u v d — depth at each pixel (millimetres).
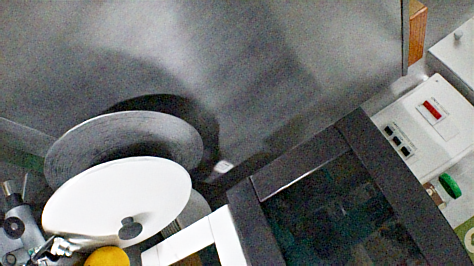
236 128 629
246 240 375
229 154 719
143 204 403
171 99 476
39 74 337
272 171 396
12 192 327
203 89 485
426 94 657
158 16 345
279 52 482
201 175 756
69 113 411
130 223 378
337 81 630
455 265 234
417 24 575
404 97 691
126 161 349
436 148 595
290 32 454
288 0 400
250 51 455
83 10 299
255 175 409
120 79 401
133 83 416
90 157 378
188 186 465
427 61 724
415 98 670
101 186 341
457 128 584
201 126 572
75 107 407
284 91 583
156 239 583
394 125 674
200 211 689
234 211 403
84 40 329
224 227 427
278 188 380
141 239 482
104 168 333
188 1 344
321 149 369
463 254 234
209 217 451
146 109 472
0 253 257
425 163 597
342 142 357
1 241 271
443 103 624
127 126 374
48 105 382
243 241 377
